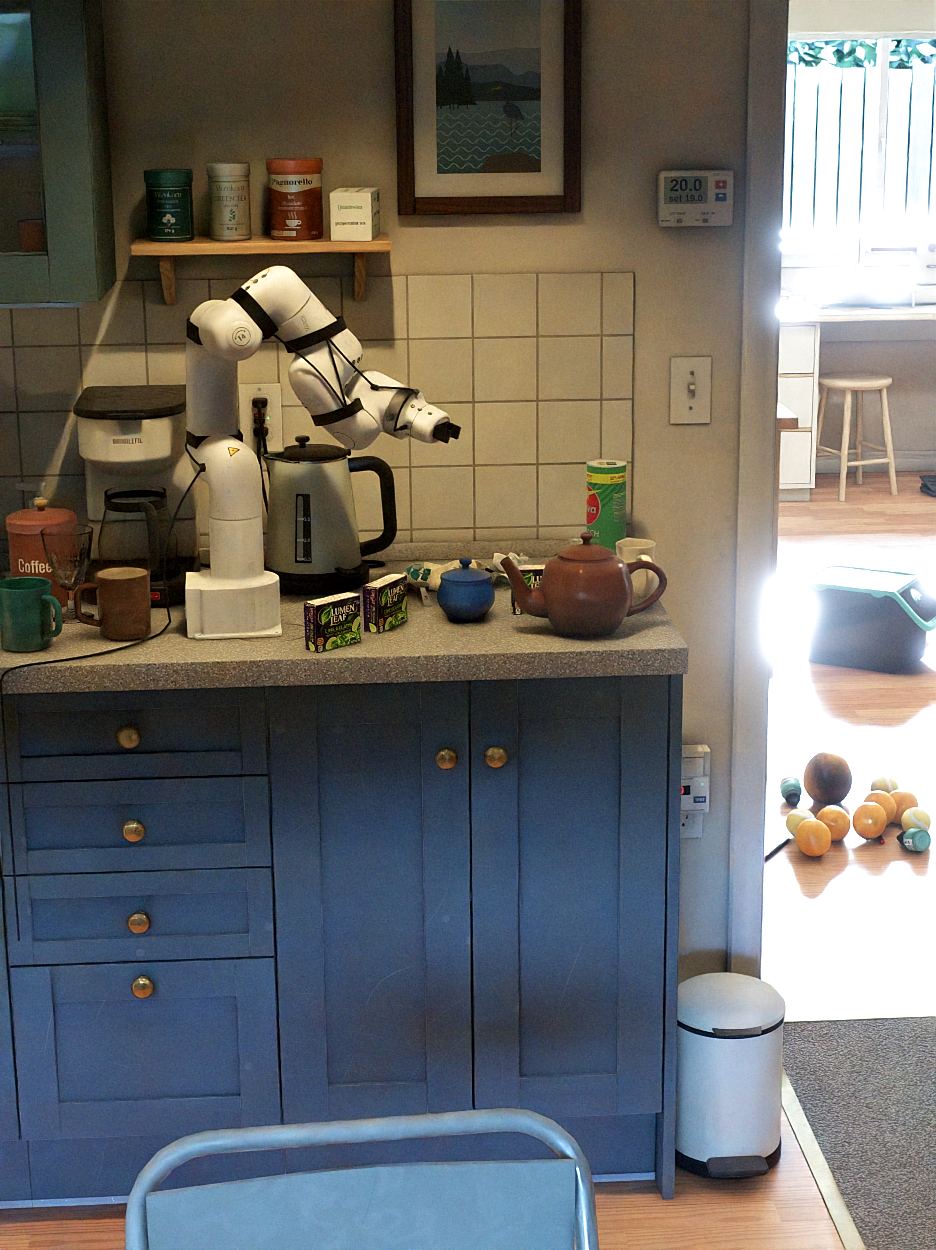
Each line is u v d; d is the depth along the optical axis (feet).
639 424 11.843
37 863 10.337
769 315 11.696
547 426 11.783
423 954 10.631
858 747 18.088
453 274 11.553
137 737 10.100
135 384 11.564
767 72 11.340
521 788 10.435
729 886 12.575
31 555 10.862
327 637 10.128
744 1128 11.184
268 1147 6.537
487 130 11.325
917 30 28.243
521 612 10.743
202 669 10.001
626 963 10.692
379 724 10.298
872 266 28.870
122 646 10.204
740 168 11.510
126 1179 11.051
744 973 12.719
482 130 11.323
